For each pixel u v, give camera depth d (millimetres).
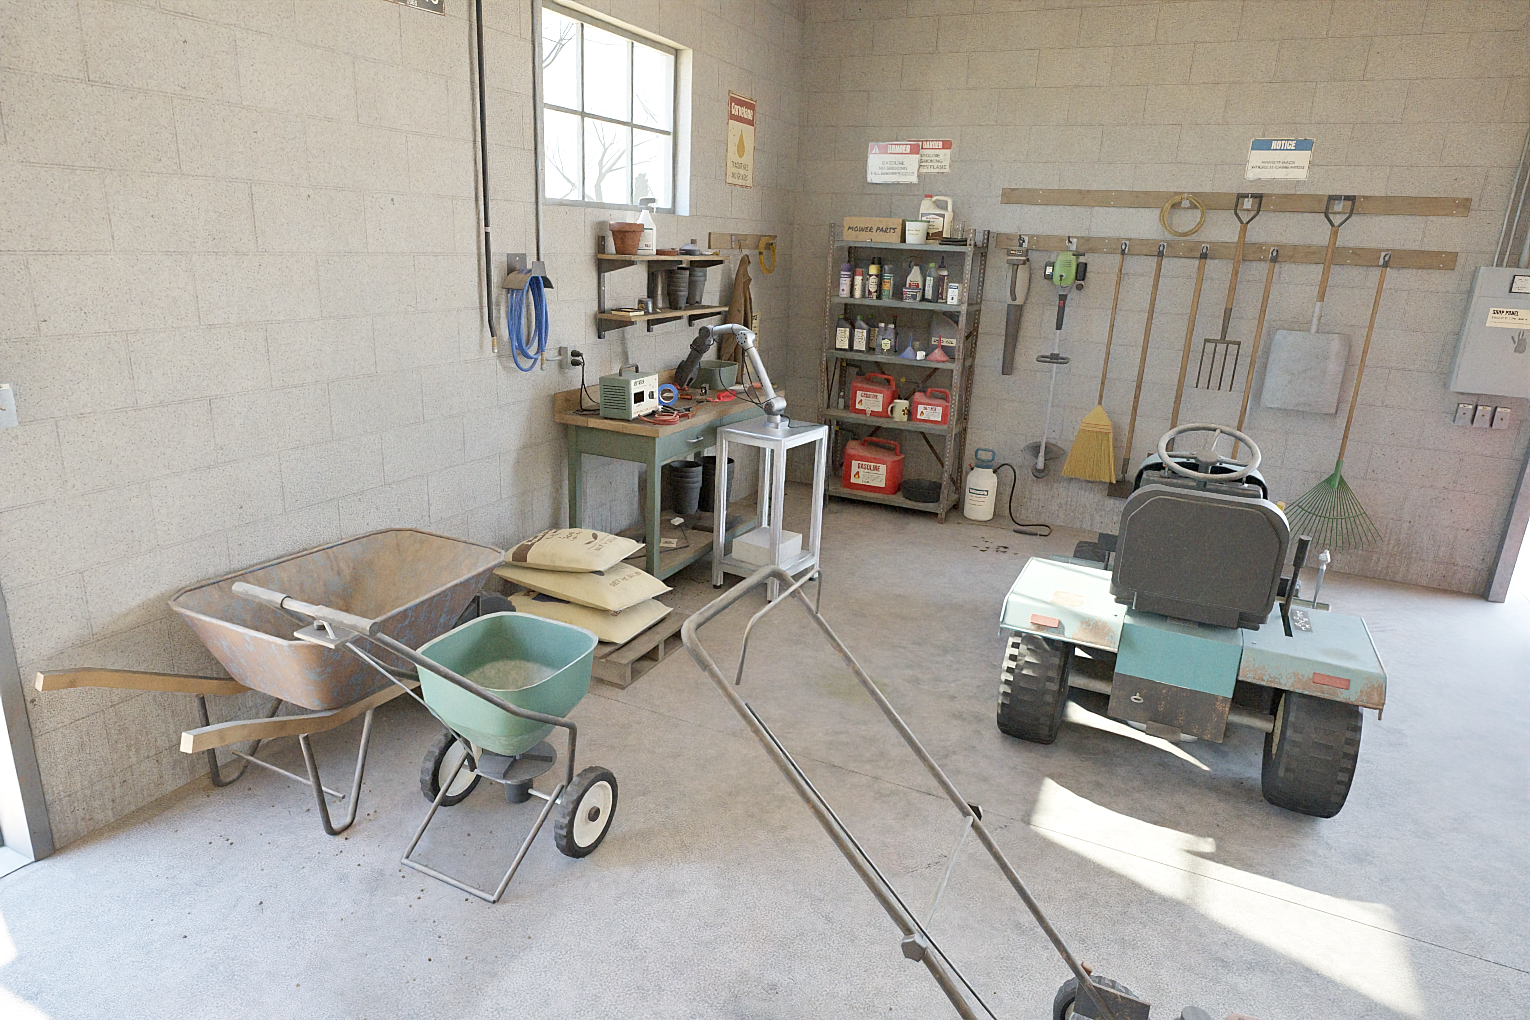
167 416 2549
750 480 6143
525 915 2313
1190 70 4923
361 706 2642
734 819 2731
